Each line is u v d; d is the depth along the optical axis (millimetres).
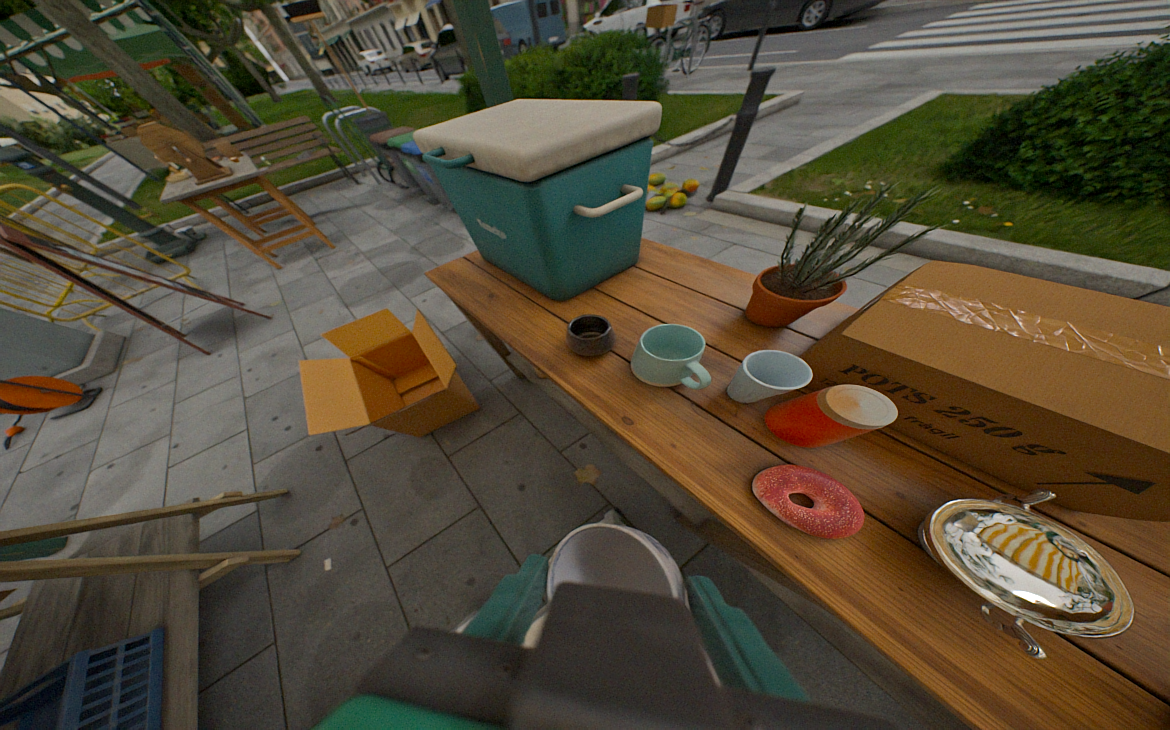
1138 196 1371
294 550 1023
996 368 249
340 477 1212
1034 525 249
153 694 650
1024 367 246
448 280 697
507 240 521
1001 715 210
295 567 1017
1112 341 248
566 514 997
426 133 455
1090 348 246
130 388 1813
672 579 117
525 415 1269
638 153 402
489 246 620
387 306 1970
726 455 351
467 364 1516
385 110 7314
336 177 4251
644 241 678
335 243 2789
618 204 403
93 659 658
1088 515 271
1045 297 286
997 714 211
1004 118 1517
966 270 324
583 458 1110
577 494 1032
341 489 1177
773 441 354
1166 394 217
